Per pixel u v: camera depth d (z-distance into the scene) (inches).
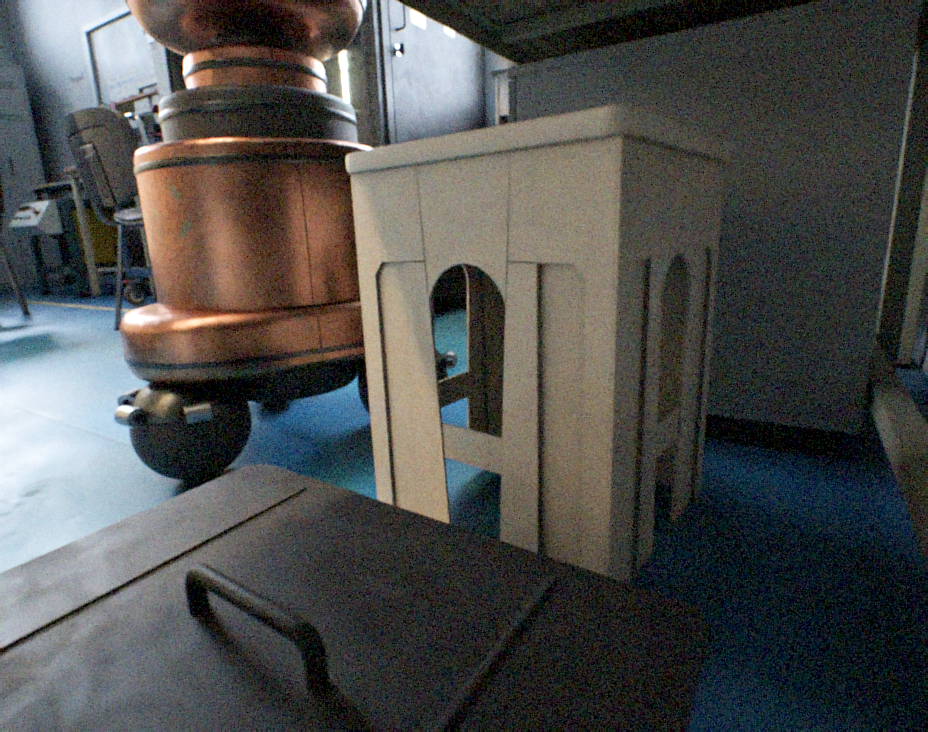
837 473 29.97
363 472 32.54
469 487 30.11
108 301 133.53
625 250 16.36
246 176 28.54
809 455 32.35
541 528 20.16
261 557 14.04
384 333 23.51
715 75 30.61
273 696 9.78
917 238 46.71
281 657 10.68
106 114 69.42
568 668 10.13
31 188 152.91
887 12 26.27
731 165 31.13
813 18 27.80
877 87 27.05
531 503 19.97
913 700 15.92
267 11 29.28
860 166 28.05
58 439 40.18
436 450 22.64
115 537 15.28
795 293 30.79
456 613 11.70
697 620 11.21
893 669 17.02
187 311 30.41
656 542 24.25
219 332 28.35
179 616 11.96
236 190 28.63
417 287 21.42
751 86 29.82
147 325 28.68
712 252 24.16
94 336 84.07
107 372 60.34
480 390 31.48
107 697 9.91
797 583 21.17
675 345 26.71
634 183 16.30
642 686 9.67
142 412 28.92
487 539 14.43
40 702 9.86
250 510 16.48
